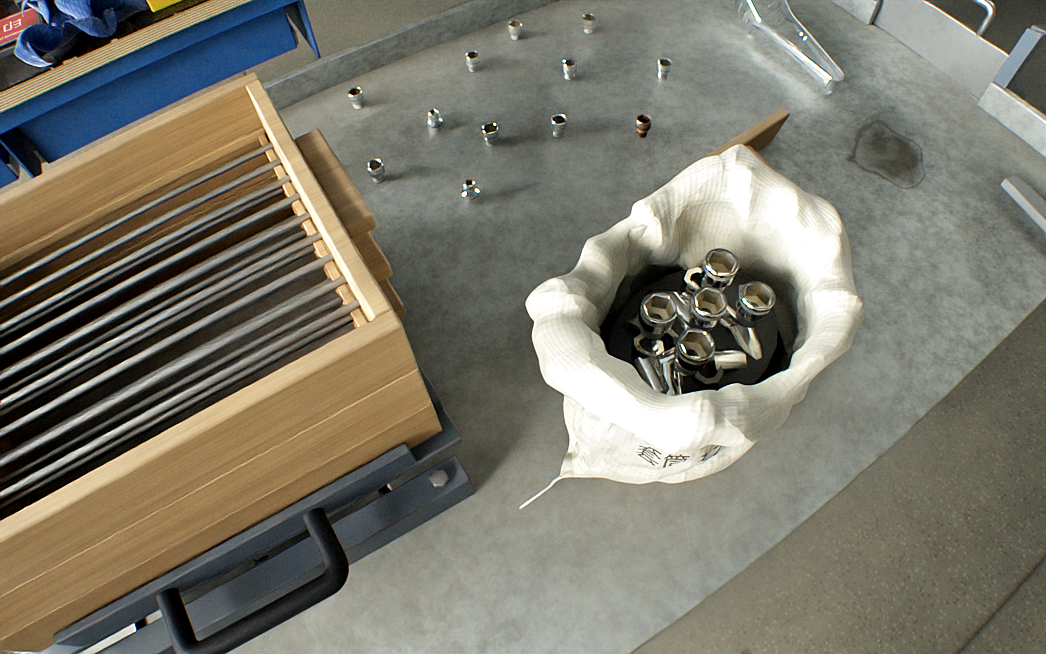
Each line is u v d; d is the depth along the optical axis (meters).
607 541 0.474
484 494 0.496
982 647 0.929
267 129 0.429
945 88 0.757
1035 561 0.998
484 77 0.763
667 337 0.436
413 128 0.717
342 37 1.849
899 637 0.950
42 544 0.289
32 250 0.425
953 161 0.683
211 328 0.509
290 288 0.528
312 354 0.321
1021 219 0.636
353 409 0.367
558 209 0.647
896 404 0.524
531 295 0.396
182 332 0.380
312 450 0.377
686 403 0.326
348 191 0.391
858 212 0.641
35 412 0.351
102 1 0.631
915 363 0.545
